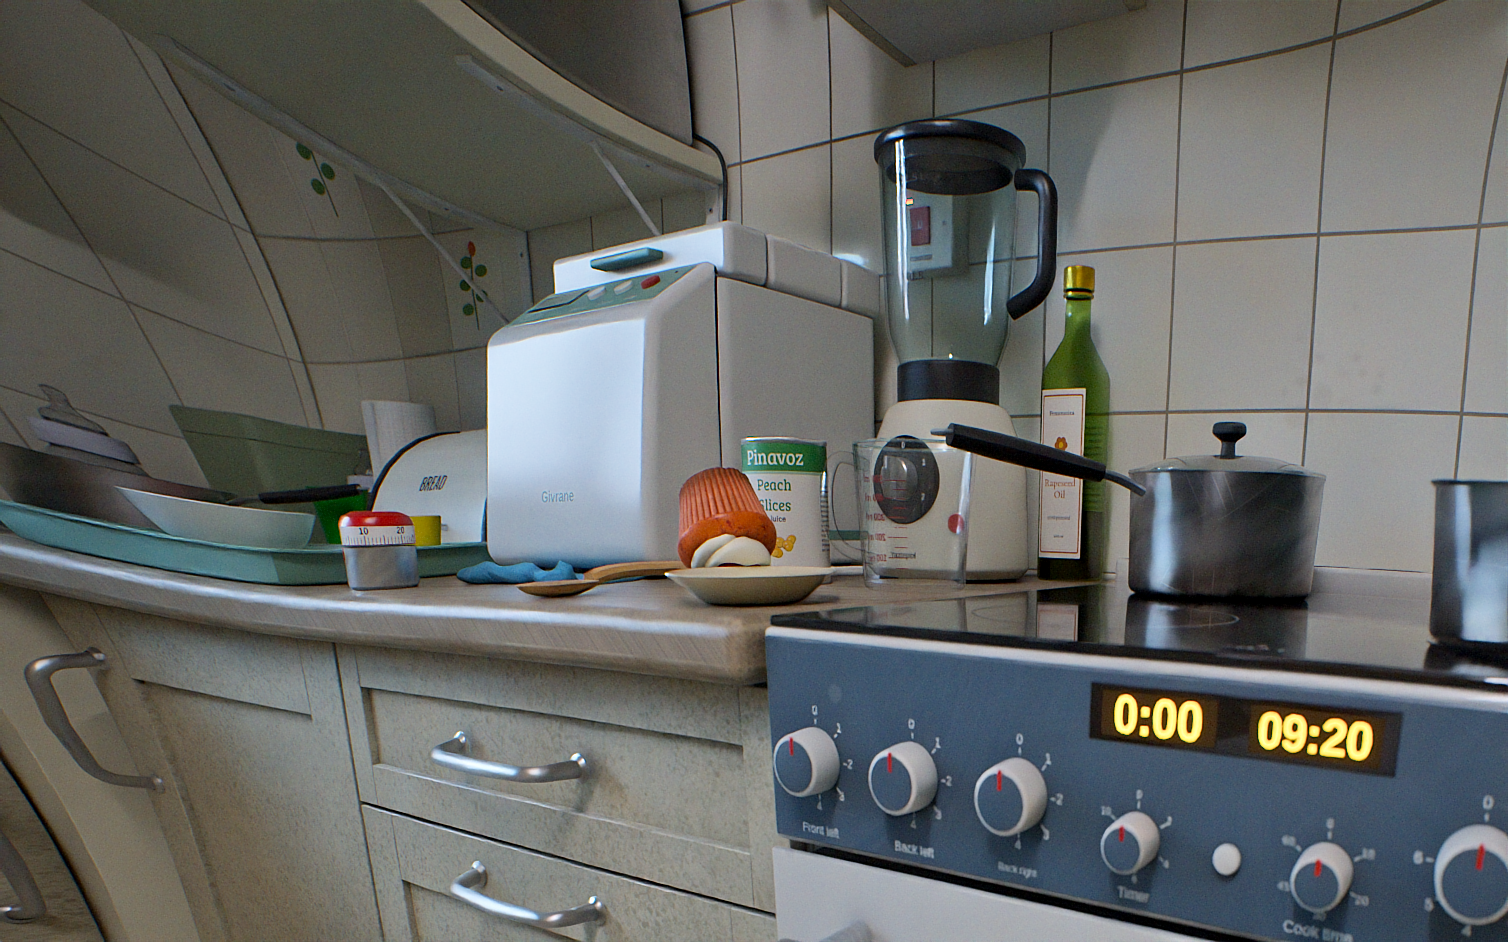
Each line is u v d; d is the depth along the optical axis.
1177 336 0.974
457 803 0.809
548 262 1.353
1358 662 0.426
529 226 1.334
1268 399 0.949
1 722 1.086
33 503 1.309
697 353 0.856
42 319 1.508
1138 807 0.479
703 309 0.852
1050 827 0.506
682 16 1.144
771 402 0.946
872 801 0.559
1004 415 0.919
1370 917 0.438
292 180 1.569
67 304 1.521
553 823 0.749
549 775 0.694
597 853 0.731
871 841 0.567
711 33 1.131
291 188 1.574
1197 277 0.949
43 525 0.986
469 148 1.094
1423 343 0.869
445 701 0.794
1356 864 0.435
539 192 1.201
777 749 0.553
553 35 0.979
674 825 0.693
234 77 1.109
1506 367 0.841
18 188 1.508
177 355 1.584
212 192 1.618
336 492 1.398
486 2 0.930
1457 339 0.854
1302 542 0.786
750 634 0.570
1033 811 0.491
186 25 1.054
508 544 0.938
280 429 1.477
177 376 1.583
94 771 1.071
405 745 0.843
